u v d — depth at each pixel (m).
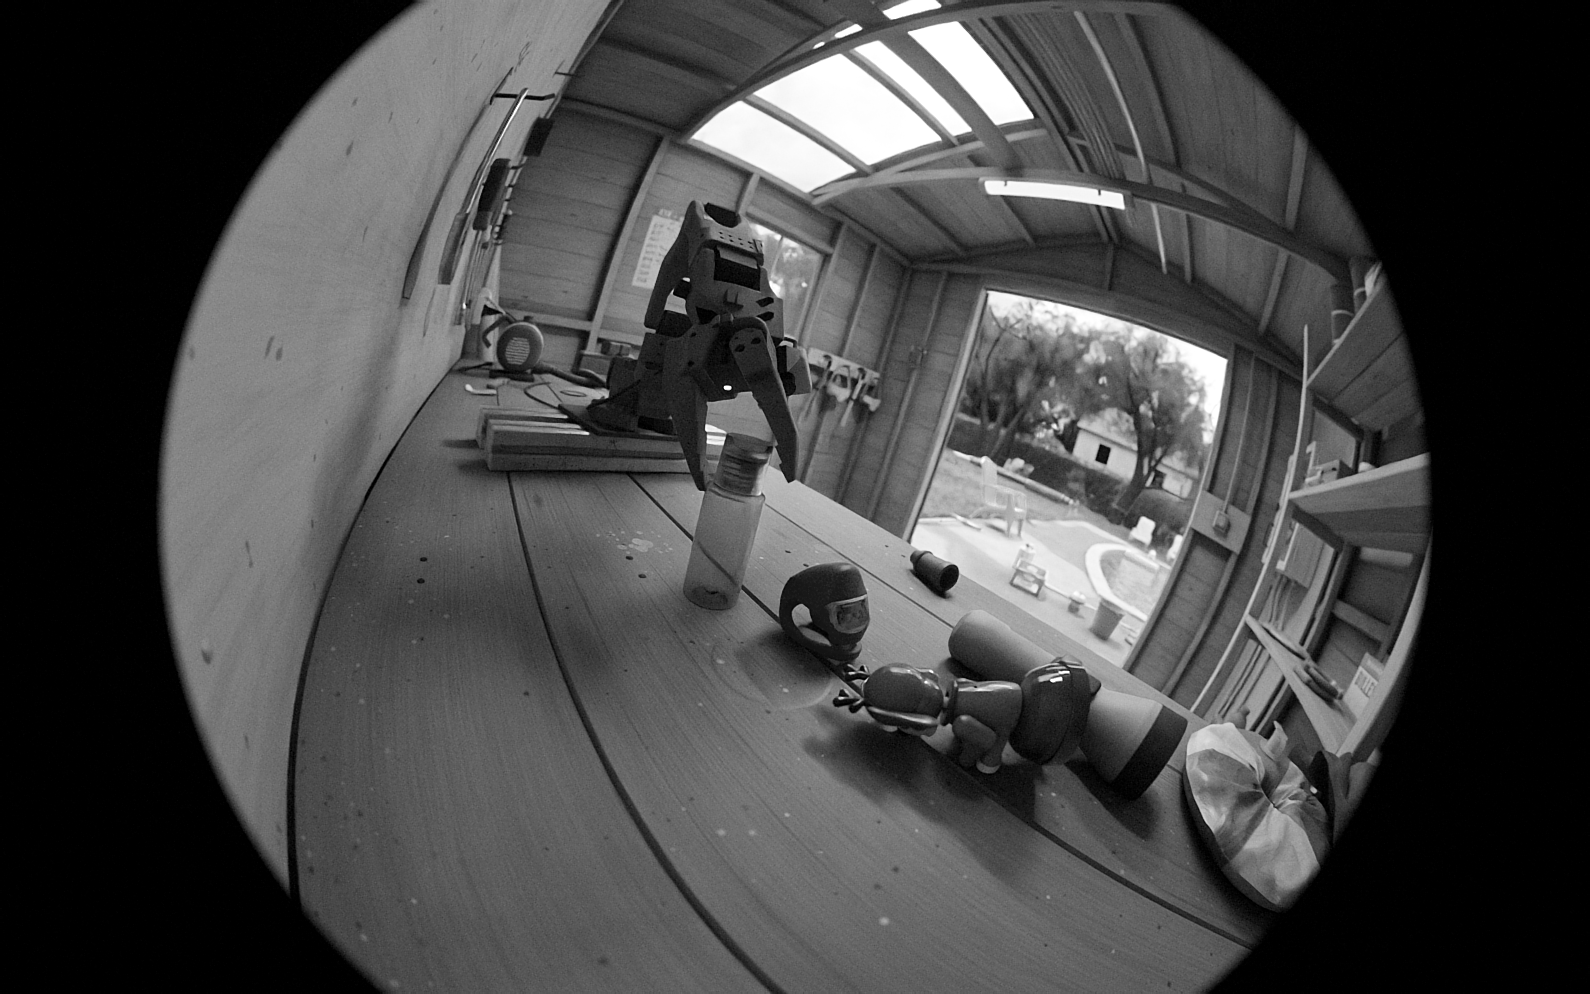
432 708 0.109
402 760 0.080
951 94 0.811
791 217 1.967
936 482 8.173
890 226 2.172
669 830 0.110
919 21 0.465
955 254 2.308
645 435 0.438
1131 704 0.164
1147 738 0.141
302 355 0.072
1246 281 0.824
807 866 0.109
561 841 0.089
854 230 2.199
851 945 0.079
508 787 0.098
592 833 0.097
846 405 2.778
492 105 0.181
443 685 0.122
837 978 0.065
